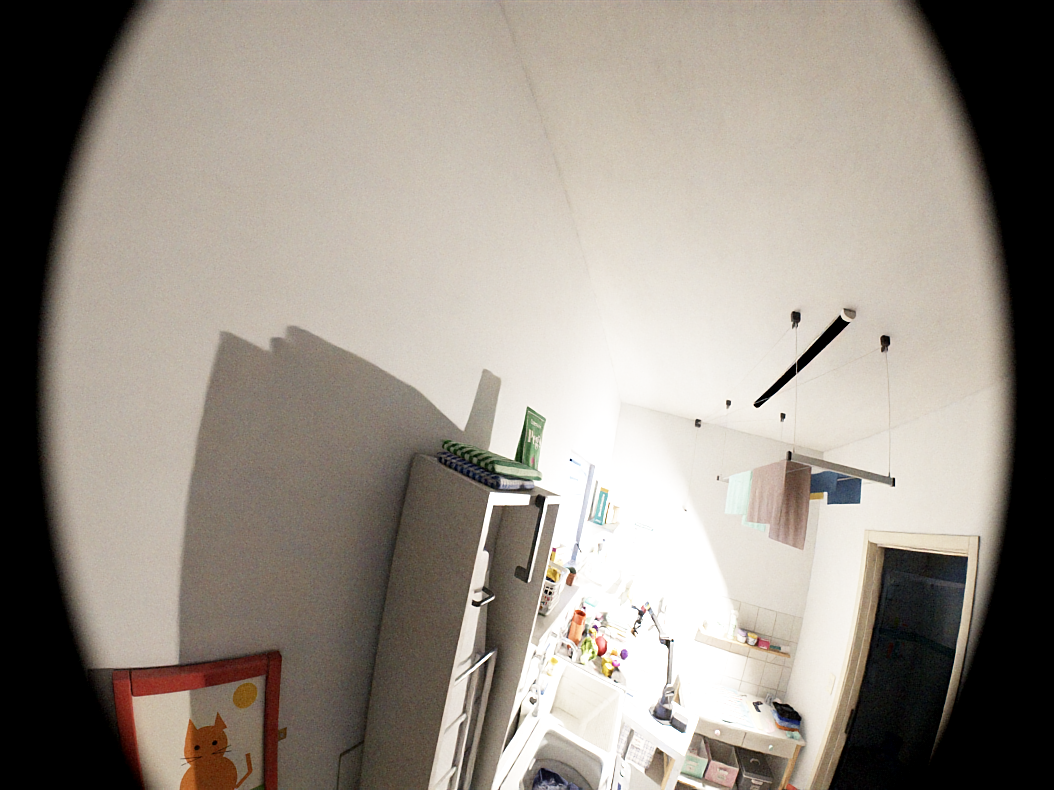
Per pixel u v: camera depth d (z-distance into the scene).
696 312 1.227
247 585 0.233
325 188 0.278
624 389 2.609
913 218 0.357
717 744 1.665
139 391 0.132
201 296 0.178
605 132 0.690
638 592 2.495
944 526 0.587
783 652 1.691
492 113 0.529
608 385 2.145
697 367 1.689
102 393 0.101
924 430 0.821
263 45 0.169
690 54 0.439
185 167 0.140
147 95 0.091
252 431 0.240
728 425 2.403
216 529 0.203
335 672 0.346
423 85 0.368
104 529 0.098
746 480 1.310
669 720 1.417
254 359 0.236
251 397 0.237
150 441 0.143
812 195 0.528
